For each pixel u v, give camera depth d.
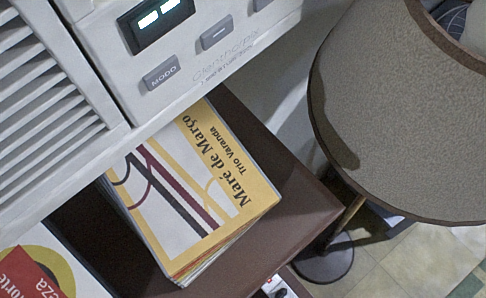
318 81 0.563
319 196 0.464
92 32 0.204
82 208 0.467
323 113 0.550
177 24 0.241
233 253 0.446
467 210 0.502
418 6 0.366
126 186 0.421
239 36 0.298
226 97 0.508
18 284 0.386
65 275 0.388
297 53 0.723
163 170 0.426
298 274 1.736
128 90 0.256
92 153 0.280
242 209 0.410
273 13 0.307
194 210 0.411
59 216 0.464
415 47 0.383
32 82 0.211
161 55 0.253
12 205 0.262
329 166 1.784
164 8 0.223
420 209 0.517
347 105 0.496
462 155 0.427
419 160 0.457
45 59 0.202
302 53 0.737
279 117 0.898
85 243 0.454
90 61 0.232
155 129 0.311
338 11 0.713
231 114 0.500
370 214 1.811
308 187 0.468
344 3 0.707
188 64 0.280
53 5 0.195
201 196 0.415
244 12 0.280
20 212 0.273
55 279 0.387
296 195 0.465
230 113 0.501
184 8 0.234
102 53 0.219
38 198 0.275
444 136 0.418
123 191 0.419
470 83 0.366
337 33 0.528
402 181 0.493
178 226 0.406
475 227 1.781
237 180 0.420
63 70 0.213
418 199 0.504
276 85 0.761
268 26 0.315
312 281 1.713
